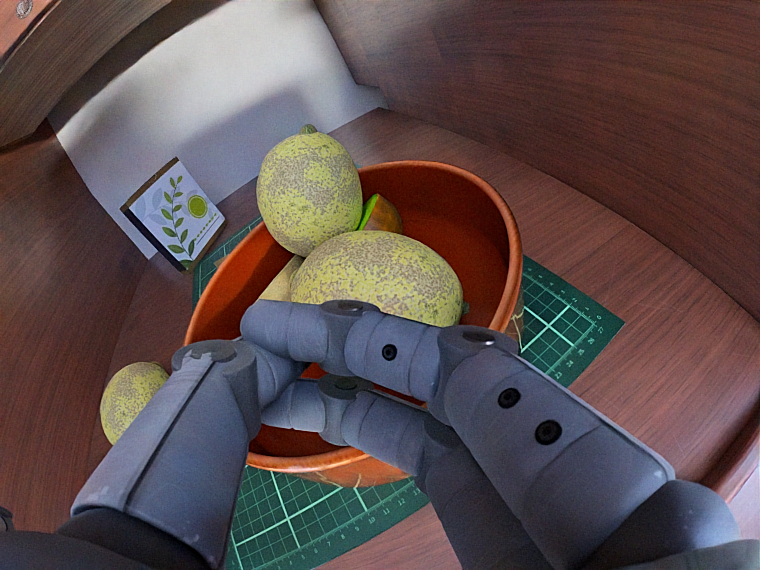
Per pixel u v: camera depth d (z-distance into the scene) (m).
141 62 0.425
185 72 0.480
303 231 0.189
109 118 0.440
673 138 0.123
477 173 0.307
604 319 0.160
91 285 0.404
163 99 0.482
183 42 0.449
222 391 0.051
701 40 0.070
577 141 0.205
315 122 0.669
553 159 0.247
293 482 0.167
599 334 0.156
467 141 0.363
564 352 0.159
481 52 0.237
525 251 0.219
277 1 0.492
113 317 0.430
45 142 0.352
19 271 0.256
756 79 0.055
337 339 0.074
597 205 0.219
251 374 0.063
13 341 0.216
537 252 0.214
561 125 0.211
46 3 0.101
